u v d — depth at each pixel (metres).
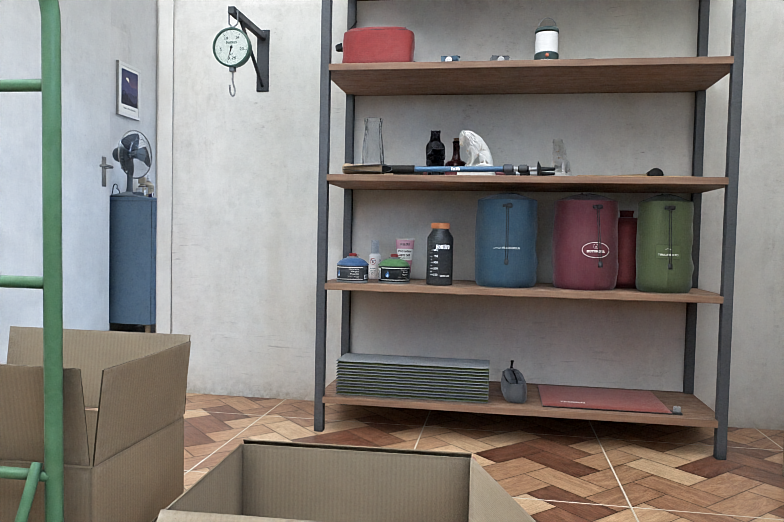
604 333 2.457
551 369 2.492
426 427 2.306
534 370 2.502
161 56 2.676
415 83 2.334
